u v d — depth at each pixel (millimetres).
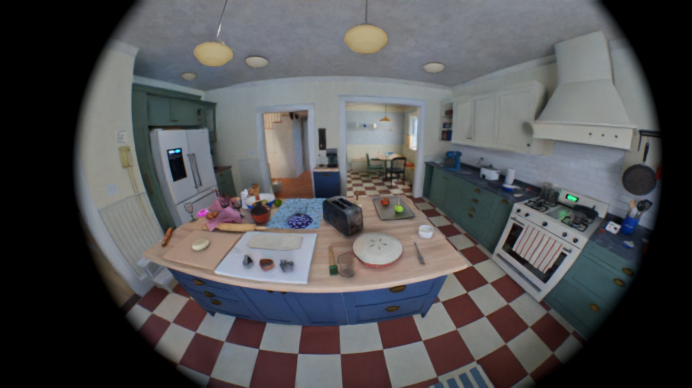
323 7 852
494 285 1067
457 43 1285
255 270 518
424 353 587
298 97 2630
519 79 1452
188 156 1495
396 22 1072
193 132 1563
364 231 925
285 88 2546
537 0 400
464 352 528
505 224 1345
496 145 1751
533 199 1239
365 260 623
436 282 738
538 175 1368
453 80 2494
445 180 2583
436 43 1364
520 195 1294
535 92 1097
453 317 846
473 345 562
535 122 1052
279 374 381
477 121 2066
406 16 972
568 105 752
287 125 4470
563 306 475
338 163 3045
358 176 5184
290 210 1144
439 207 2750
